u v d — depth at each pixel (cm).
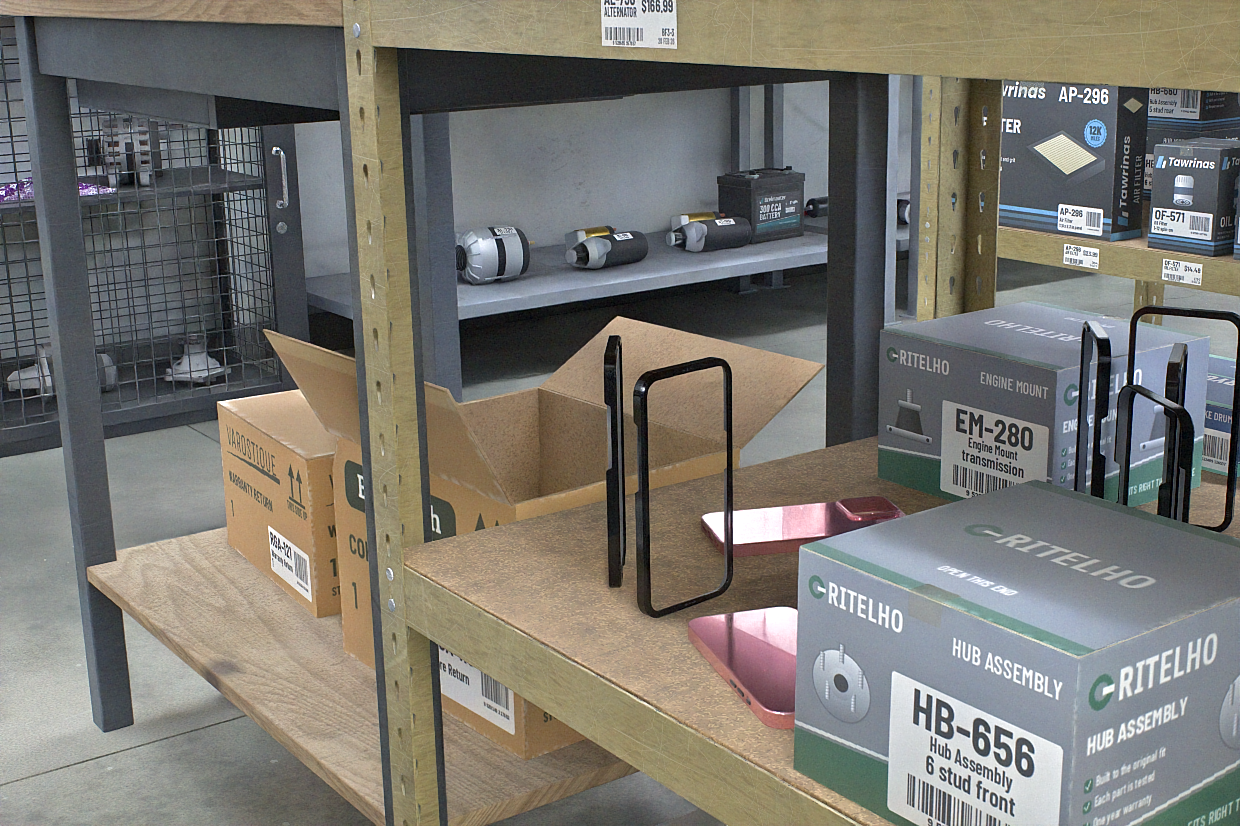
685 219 423.5
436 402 139.9
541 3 93.3
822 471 139.9
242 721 209.1
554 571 118.1
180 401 344.1
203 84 148.0
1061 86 251.7
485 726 154.0
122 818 185.7
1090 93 247.5
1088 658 71.2
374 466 120.8
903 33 71.1
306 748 152.8
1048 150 255.7
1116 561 81.9
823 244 430.6
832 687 84.6
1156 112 285.3
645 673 100.7
